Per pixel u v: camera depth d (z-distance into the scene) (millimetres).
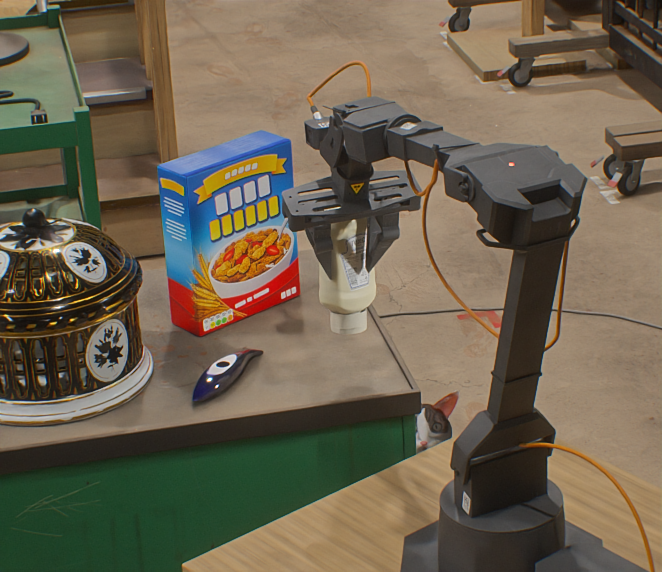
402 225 4718
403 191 1983
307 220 1961
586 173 4992
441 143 1742
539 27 5897
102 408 2058
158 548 2087
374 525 1930
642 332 4089
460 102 5581
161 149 4518
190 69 6009
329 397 2074
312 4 6650
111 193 4526
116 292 2038
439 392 3875
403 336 4127
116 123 4723
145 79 4765
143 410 2066
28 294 2000
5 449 1991
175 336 2237
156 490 2056
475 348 4056
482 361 3996
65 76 3244
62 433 2026
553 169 1626
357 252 2049
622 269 4404
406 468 2035
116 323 2054
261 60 6062
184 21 6526
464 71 5855
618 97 5555
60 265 2018
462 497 1789
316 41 6229
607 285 4325
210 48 6212
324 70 5932
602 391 3845
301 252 2454
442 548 1807
